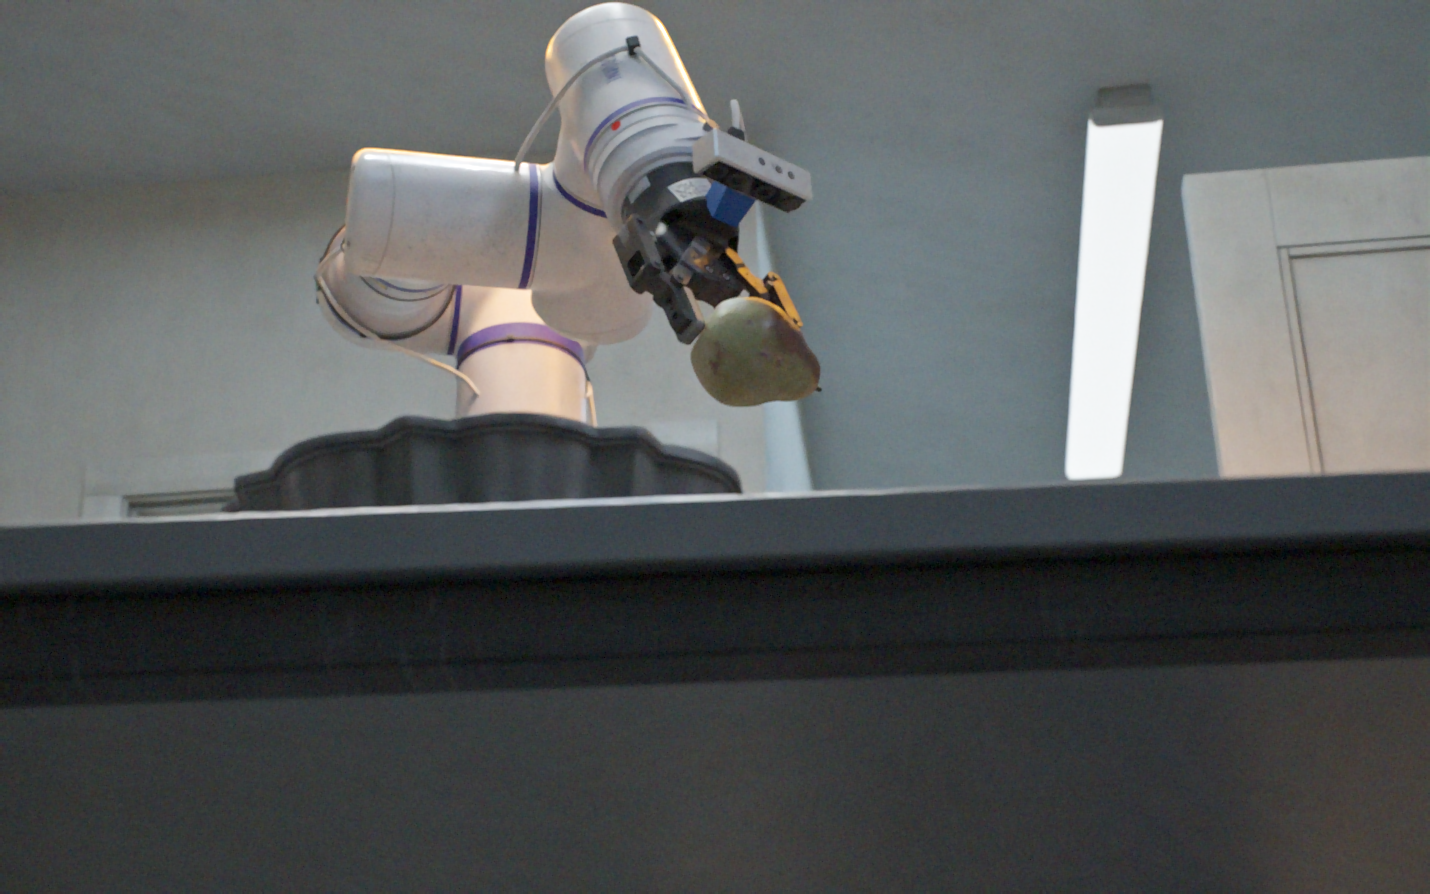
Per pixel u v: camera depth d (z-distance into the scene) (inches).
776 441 158.53
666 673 31.72
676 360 150.17
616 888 47.56
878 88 152.55
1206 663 31.85
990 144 159.14
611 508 31.66
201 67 148.59
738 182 60.21
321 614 31.57
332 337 153.94
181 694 32.06
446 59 148.39
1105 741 39.11
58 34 144.95
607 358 150.82
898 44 148.01
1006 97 153.87
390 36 145.95
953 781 41.07
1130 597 31.14
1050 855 45.92
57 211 161.13
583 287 68.51
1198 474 211.24
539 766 39.68
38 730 37.27
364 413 151.05
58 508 150.48
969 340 185.88
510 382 86.29
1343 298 112.17
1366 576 31.12
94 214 160.65
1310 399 109.74
